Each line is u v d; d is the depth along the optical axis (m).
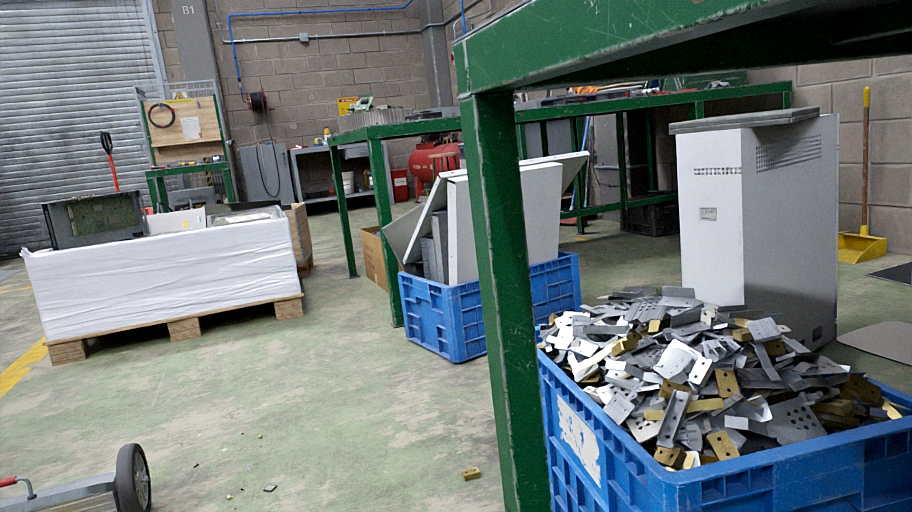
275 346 2.473
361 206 8.034
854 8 0.787
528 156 4.949
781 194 1.577
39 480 1.580
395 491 1.338
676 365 0.830
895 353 1.719
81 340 2.591
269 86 7.514
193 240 2.678
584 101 2.715
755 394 0.791
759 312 0.917
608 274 2.992
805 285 1.709
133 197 2.876
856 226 2.915
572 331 1.064
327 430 1.670
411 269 2.313
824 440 0.713
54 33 6.612
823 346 1.837
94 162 6.934
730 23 0.332
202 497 1.406
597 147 4.546
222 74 7.311
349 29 7.742
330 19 7.646
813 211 1.695
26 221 6.783
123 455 1.298
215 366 2.314
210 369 2.287
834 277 1.818
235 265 2.760
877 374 1.616
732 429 0.753
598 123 4.477
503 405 0.738
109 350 2.699
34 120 6.668
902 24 0.741
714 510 0.704
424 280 2.121
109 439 1.778
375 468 1.443
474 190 0.702
